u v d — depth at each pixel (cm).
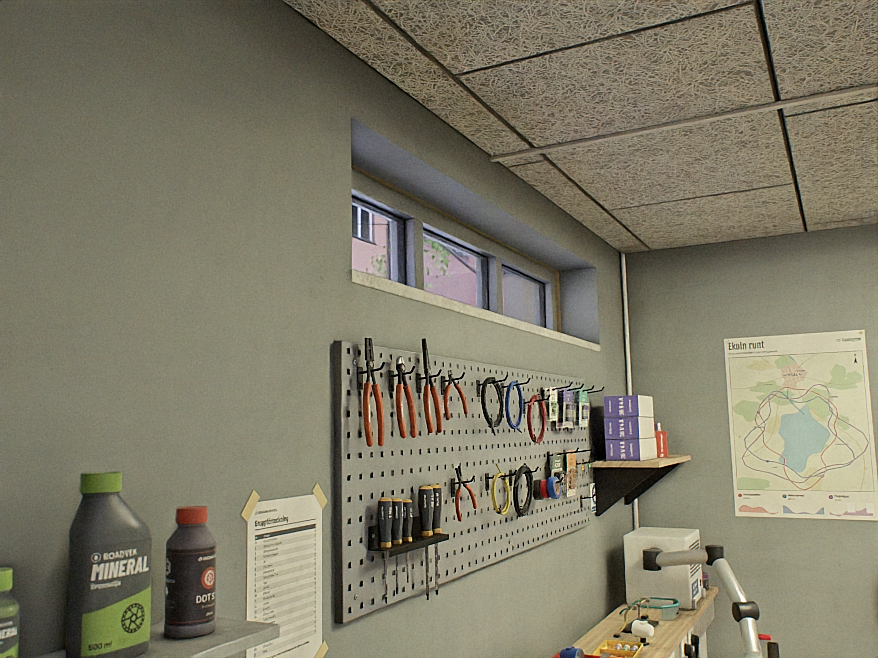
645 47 154.9
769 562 301.2
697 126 196.5
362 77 158.4
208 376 113.6
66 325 93.4
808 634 292.7
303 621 128.5
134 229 103.6
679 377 323.6
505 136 200.6
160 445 104.8
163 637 93.9
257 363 123.4
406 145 172.9
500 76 166.4
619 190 248.6
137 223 104.1
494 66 162.3
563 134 200.1
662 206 267.8
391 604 153.2
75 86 97.0
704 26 147.1
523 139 204.0
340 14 140.3
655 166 226.2
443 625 171.5
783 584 298.2
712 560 254.0
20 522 86.4
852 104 185.2
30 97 91.4
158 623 100.9
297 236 135.1
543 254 279.0
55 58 94.8
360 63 158.1
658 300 330.8
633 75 167.1
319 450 136.1
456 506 171.8
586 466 267.1
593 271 303.7
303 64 140.5
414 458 162.0
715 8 140.8
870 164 228.3
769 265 312.0
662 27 147.2
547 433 234.8
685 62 161.6
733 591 241.8
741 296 315.7
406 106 174.3
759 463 306.2
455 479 178.0
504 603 201.6
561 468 236.0
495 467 198.6
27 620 86.2
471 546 182.8
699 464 316.6
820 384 299.2
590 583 267.2
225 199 119.7
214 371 114.8
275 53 133.4
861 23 147.2
